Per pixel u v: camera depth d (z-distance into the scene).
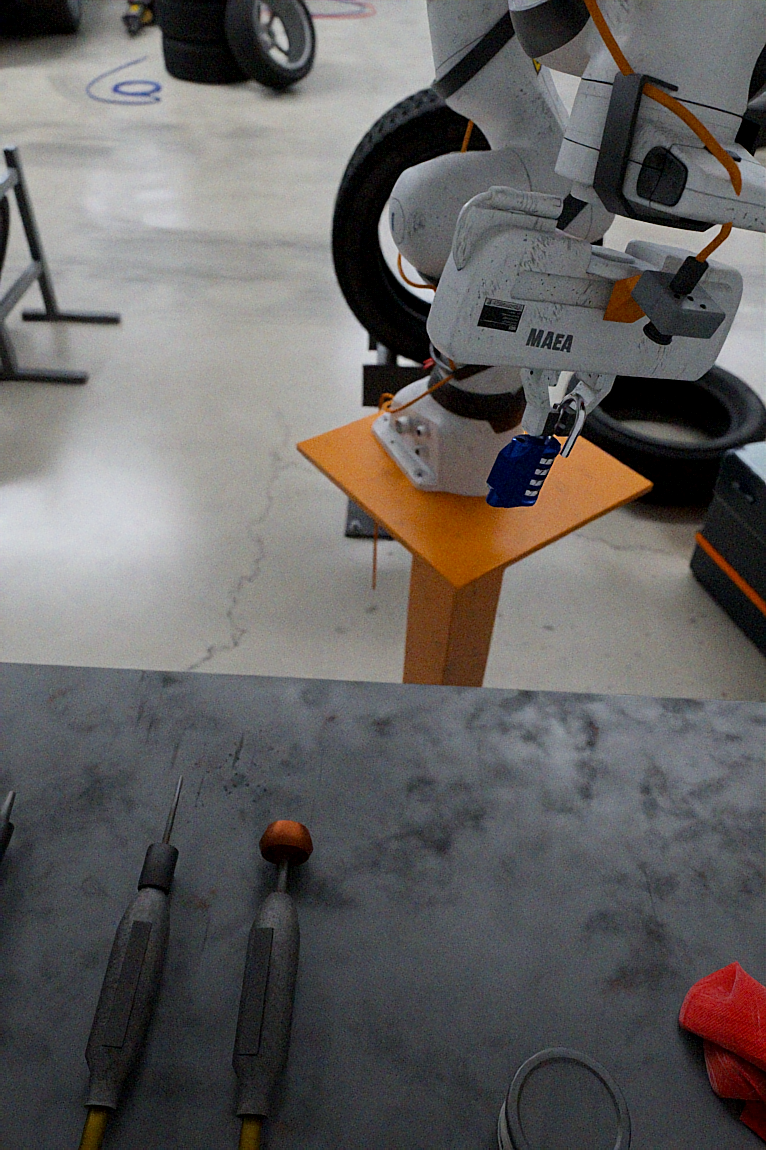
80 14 6.600
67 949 0.646
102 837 0.714
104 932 0.656
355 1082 0.587
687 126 0.410
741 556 2.057
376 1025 0.614
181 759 0.773
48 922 0.661
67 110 5.118
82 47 6.241
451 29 0.792
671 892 0.695
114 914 0.667
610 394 2.881
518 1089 0.530
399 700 0.829
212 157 4.589
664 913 0.682
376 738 0.796
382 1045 0.604
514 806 0.748
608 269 0.458
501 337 0.463
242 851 0.709
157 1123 0.566
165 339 3.128
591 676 2.017
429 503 1.040
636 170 0.413
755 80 0.497
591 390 0.530
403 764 0.776
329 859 0.706
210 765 0.769
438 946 0.657
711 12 0.387
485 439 1.009
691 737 0.808
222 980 0.633
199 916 0.668
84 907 0.670
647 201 0.410
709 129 0.414
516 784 0.765
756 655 2.083
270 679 0.843
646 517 2.460
